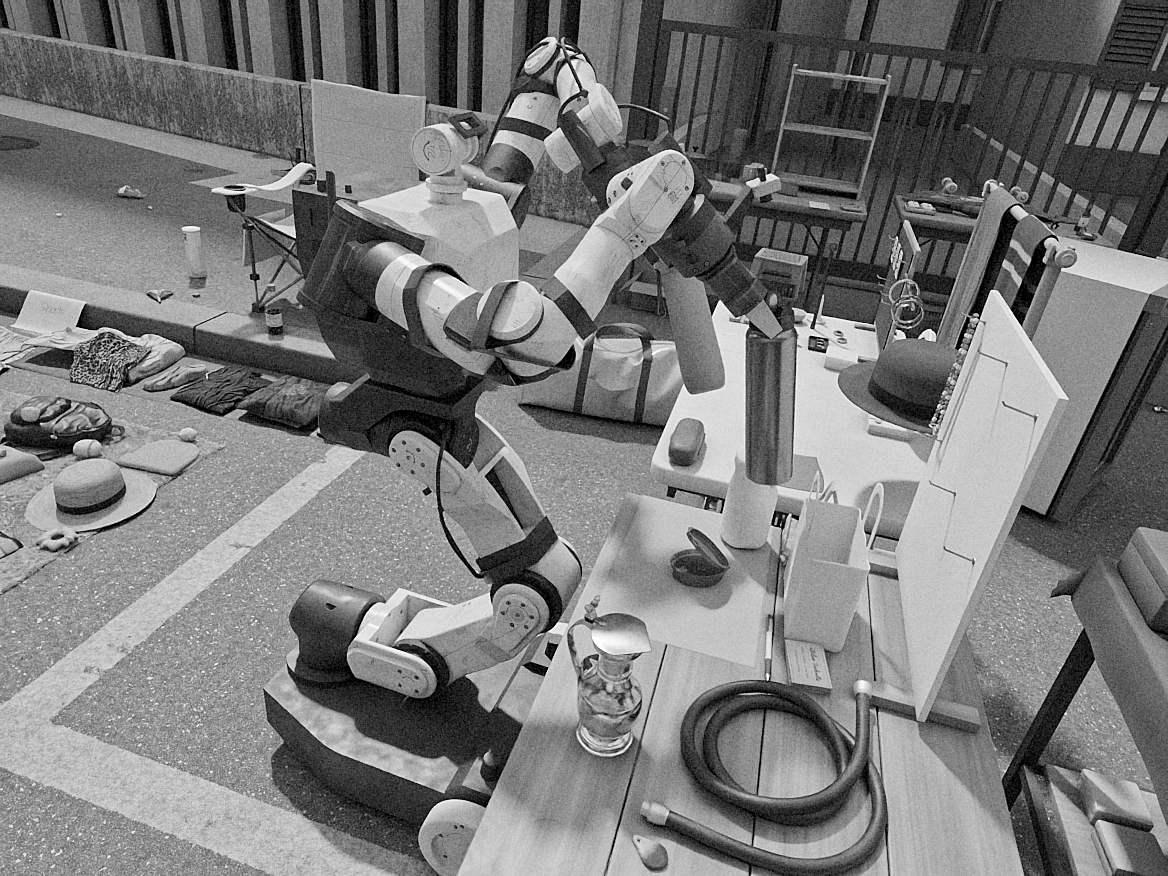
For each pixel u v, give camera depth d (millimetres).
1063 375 2743
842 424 1855
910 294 1891
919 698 1053
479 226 1186
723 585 1273
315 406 3042
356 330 1257
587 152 1229
